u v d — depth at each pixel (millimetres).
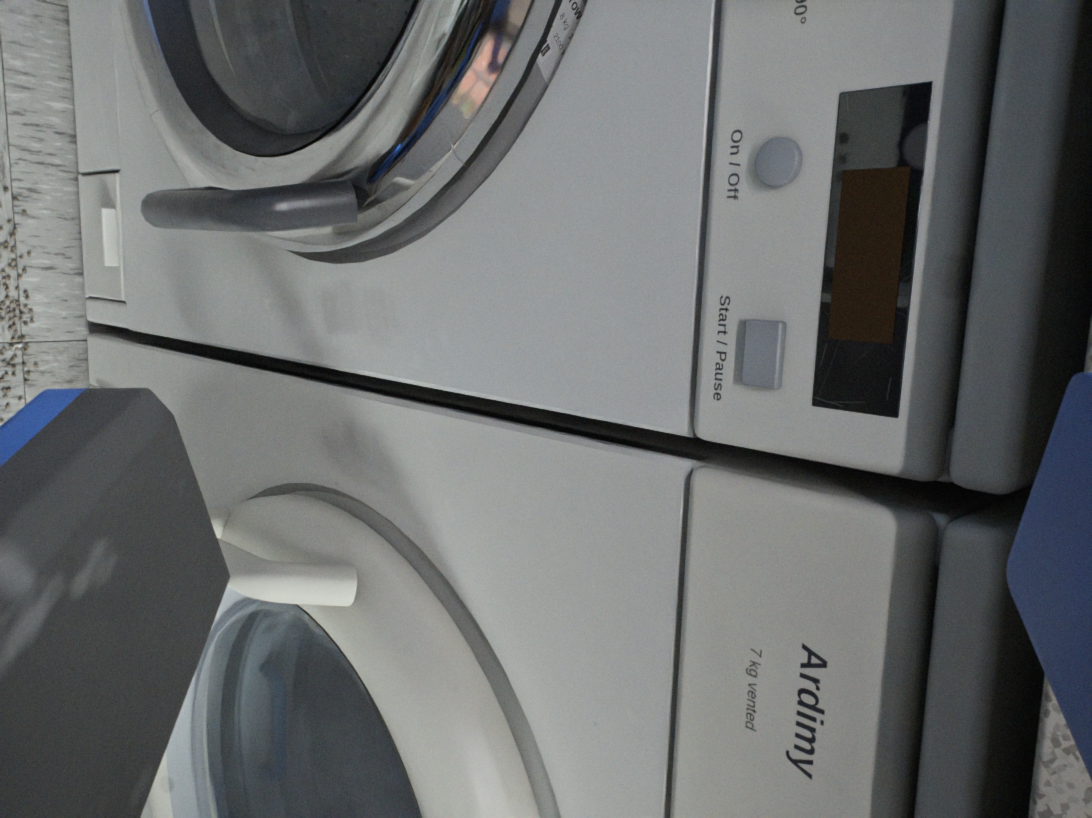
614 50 398
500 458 474
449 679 477
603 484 425
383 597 503
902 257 313
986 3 291
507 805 457
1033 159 285
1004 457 299
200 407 717
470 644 519
